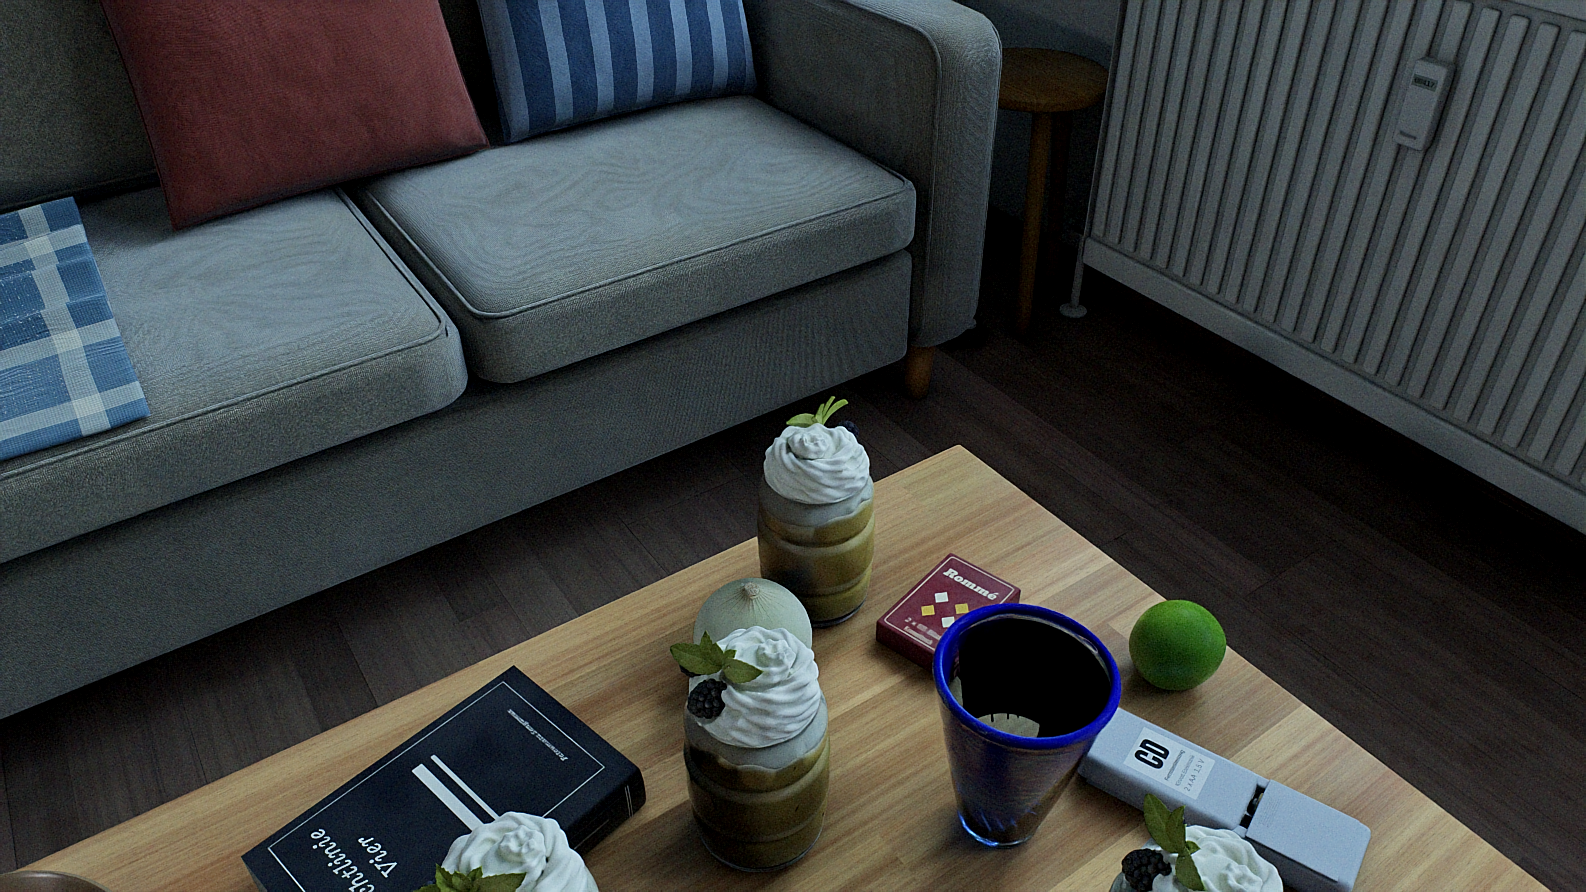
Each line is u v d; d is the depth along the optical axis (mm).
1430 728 1238
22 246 1191
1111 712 571
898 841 664
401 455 1232
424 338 1152
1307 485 1585
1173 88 1575
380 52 1328
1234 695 750
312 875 608
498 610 1403
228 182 1293
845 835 668
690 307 1316
